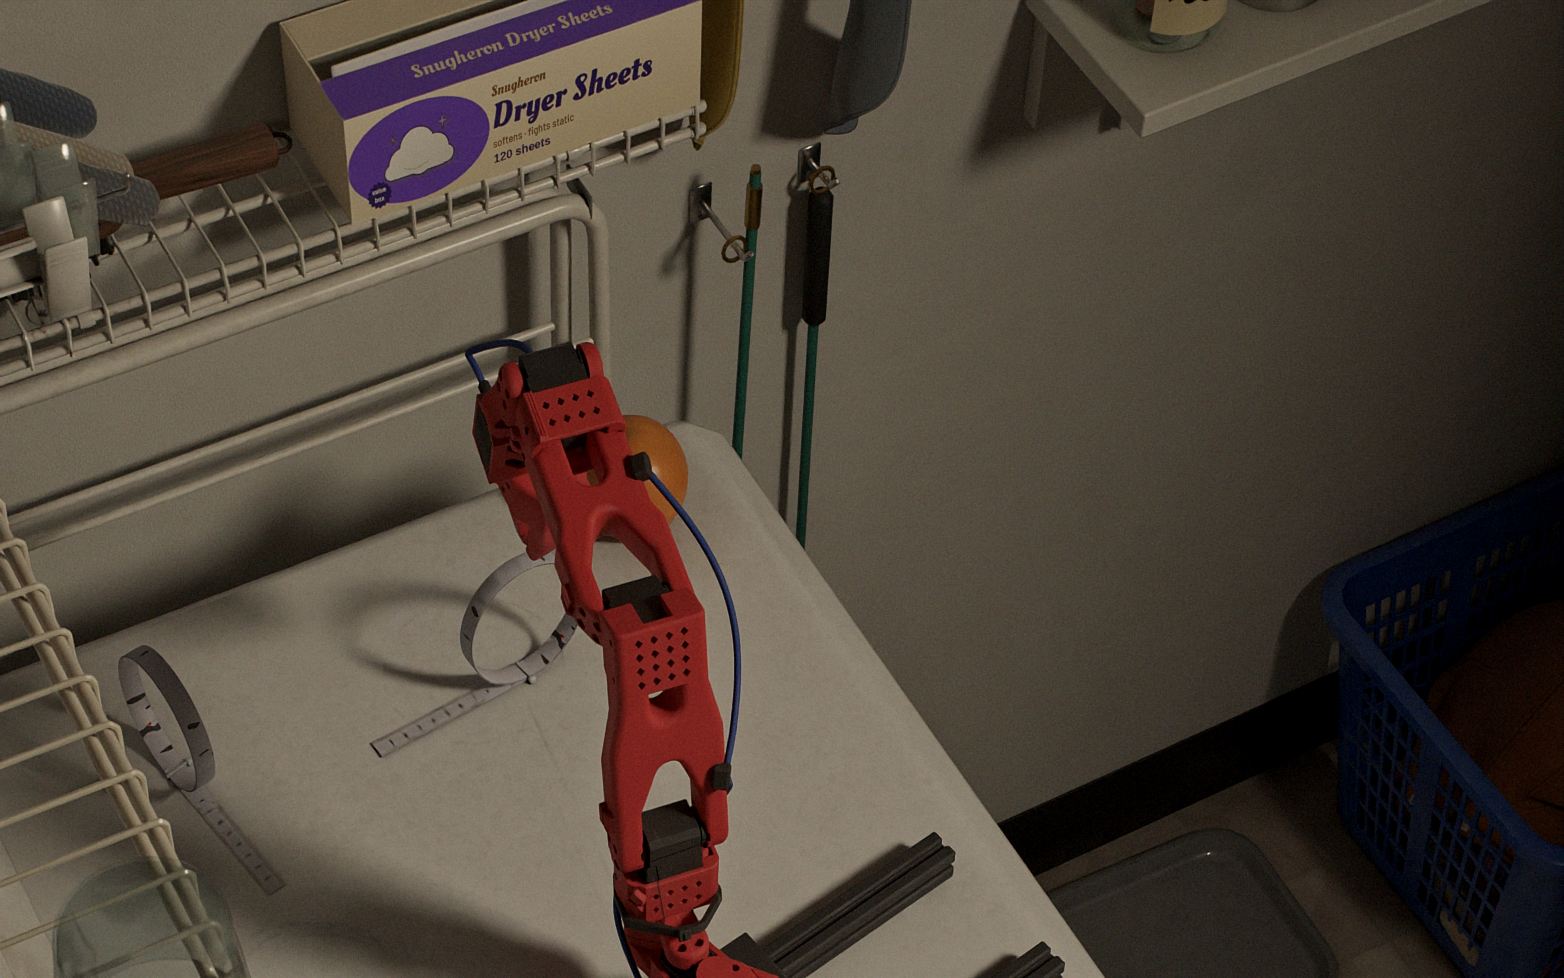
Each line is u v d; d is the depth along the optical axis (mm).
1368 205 2551
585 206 2017
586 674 1860
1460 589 2950
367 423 2048
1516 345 2799
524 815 1794
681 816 1591
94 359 1905
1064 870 2994
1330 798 3057
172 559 2133
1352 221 2555
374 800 1797
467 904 1754
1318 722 3064
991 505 2562
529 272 2122
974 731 2772
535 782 1809
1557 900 2740
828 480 2433
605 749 1552
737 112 2122
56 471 2029
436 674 1856
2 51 1803
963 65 2204
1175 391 2586
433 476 2206
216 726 1827
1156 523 2700
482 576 1905
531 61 1864
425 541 1922
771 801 1805
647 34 1896
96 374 1905
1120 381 2539
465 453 2207
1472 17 2459
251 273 2001
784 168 2180
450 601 1892
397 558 1912
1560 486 2938
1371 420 2762
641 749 1543
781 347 2302
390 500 2201
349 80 1844
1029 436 2526
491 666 1862
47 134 1682
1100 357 2504
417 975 1723
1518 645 2933
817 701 1853
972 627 2664
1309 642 2960
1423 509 2904
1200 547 2759
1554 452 2954
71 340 1829
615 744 1537
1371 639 2808
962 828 1798
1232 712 2975
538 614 1888
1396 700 2772
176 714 1733
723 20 1951
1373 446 2791
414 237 1908
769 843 1786
